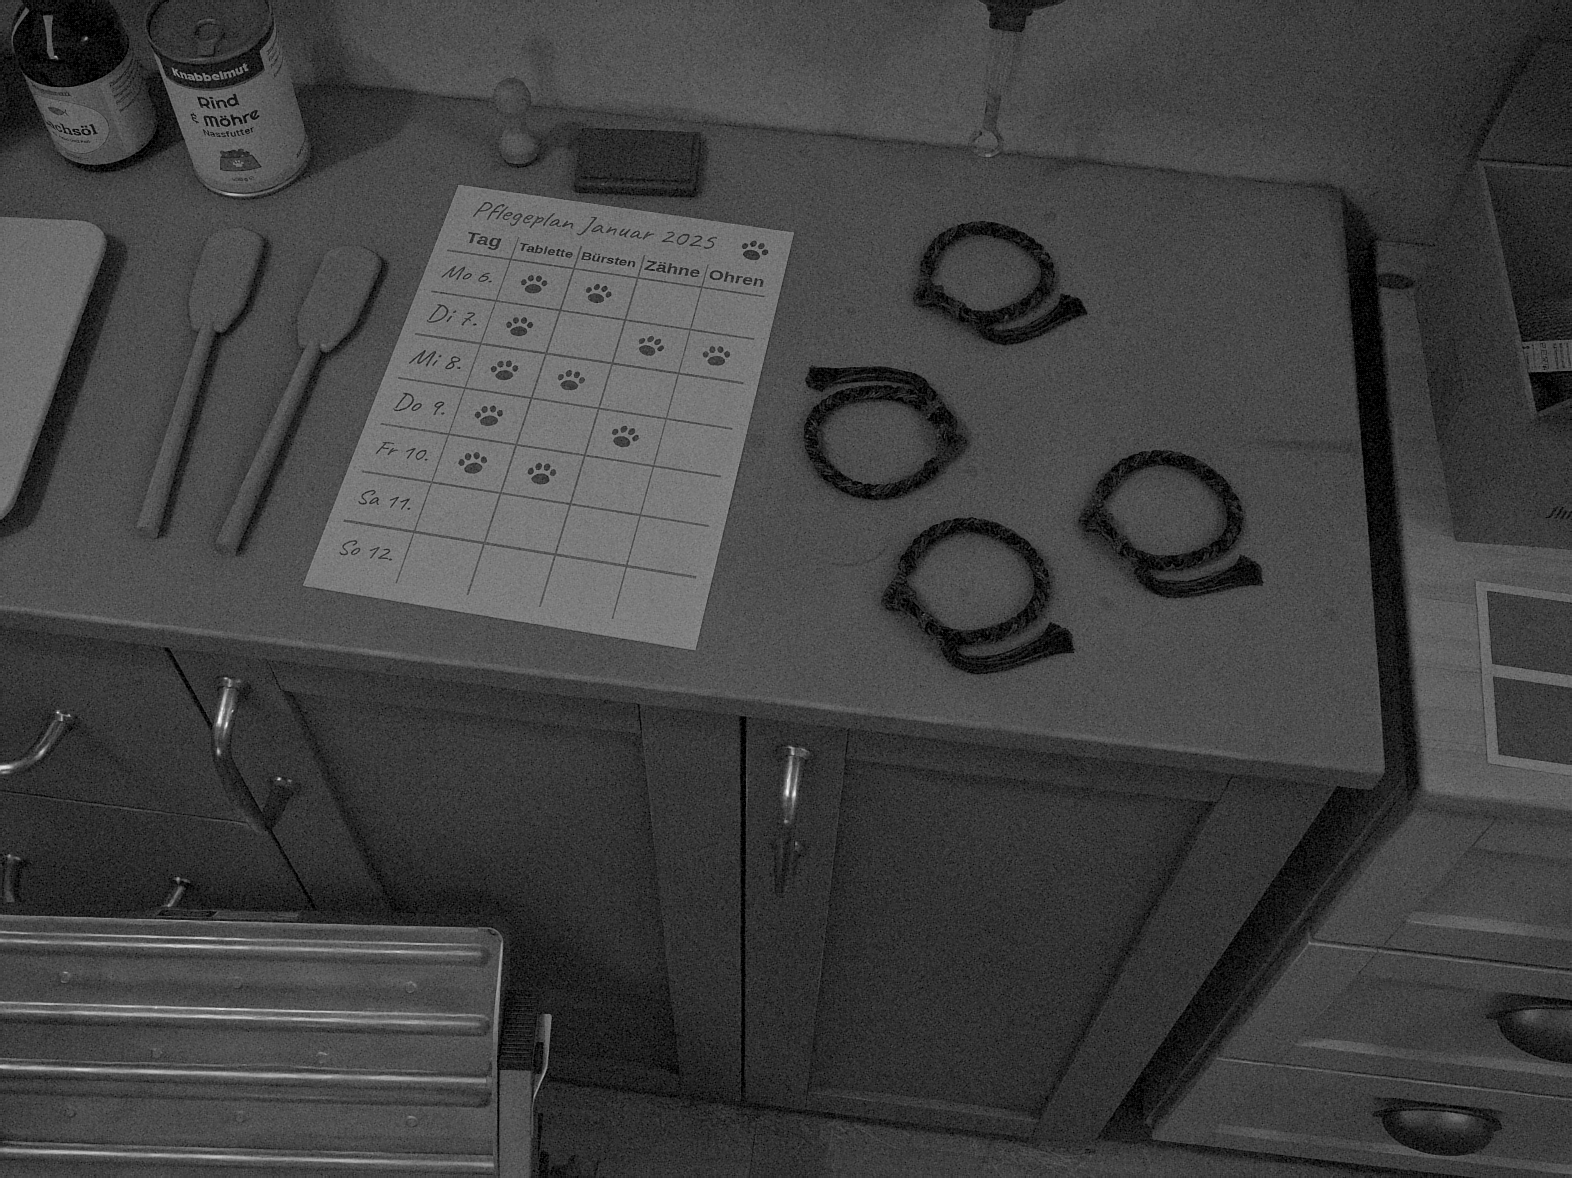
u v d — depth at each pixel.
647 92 1.077
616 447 0.947
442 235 1.029
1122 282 1.022
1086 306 1.011
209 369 0.971
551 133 1.078
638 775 1.004
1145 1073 1.555
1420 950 1.082
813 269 1.022
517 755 1.002
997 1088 1.438
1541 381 1.016
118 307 0.995
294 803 1.084
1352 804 1.020
